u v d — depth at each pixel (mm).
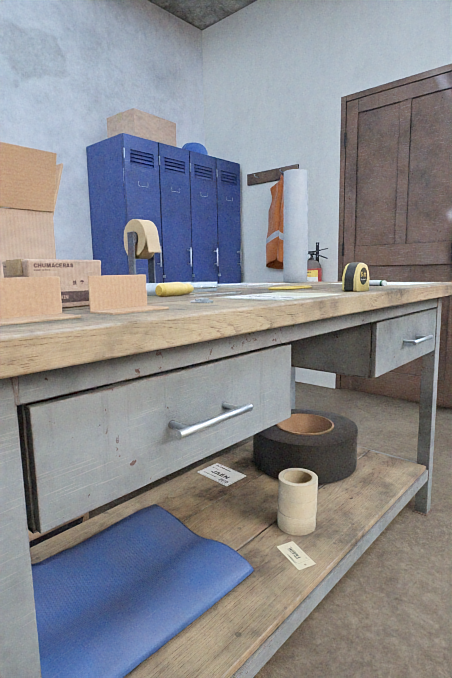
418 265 2796
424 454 1570
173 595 905
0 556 444
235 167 3554
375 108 2857
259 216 3585
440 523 1542
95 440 516
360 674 974
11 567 454
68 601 900
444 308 2722
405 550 1399
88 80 3025
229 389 693
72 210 3019
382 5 2741
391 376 2994
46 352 413
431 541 1442
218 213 3451
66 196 2978
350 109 2961
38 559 1082
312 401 2990
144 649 794
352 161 2996
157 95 3470
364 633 1084
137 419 560
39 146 2813
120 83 3213
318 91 3102
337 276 3177
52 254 854
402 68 2707
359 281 979
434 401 1543
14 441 445
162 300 809
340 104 3004
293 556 1076
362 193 2987
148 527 1141
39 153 789
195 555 1034
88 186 3078
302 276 1776
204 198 3322
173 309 613
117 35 3161
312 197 3236
